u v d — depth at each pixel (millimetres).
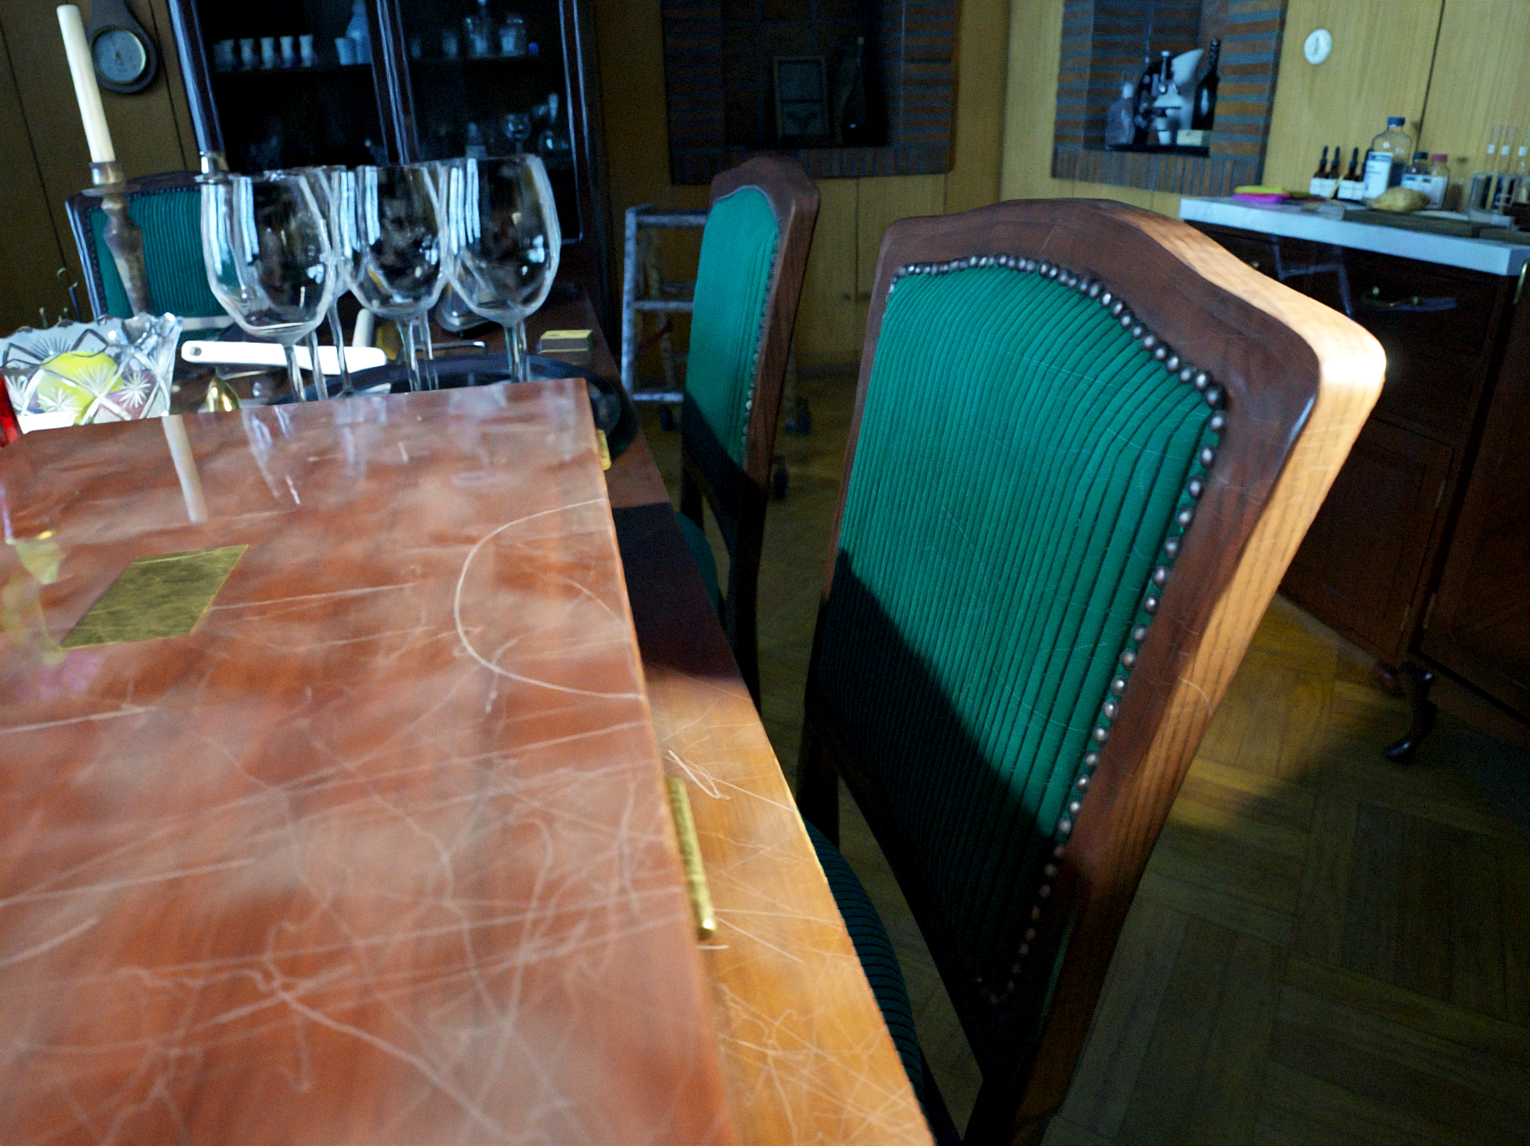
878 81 3782
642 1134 143
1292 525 347
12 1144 140
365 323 1195
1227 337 368
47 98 2991
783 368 1017
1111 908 436
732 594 1125
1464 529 1403
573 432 465
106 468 442
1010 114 3663
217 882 194
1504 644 1357
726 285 1141
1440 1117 1016
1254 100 2387
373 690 260
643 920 183
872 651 654
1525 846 1393
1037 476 460
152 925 183
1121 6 3018
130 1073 152
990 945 498
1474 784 1529
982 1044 523
